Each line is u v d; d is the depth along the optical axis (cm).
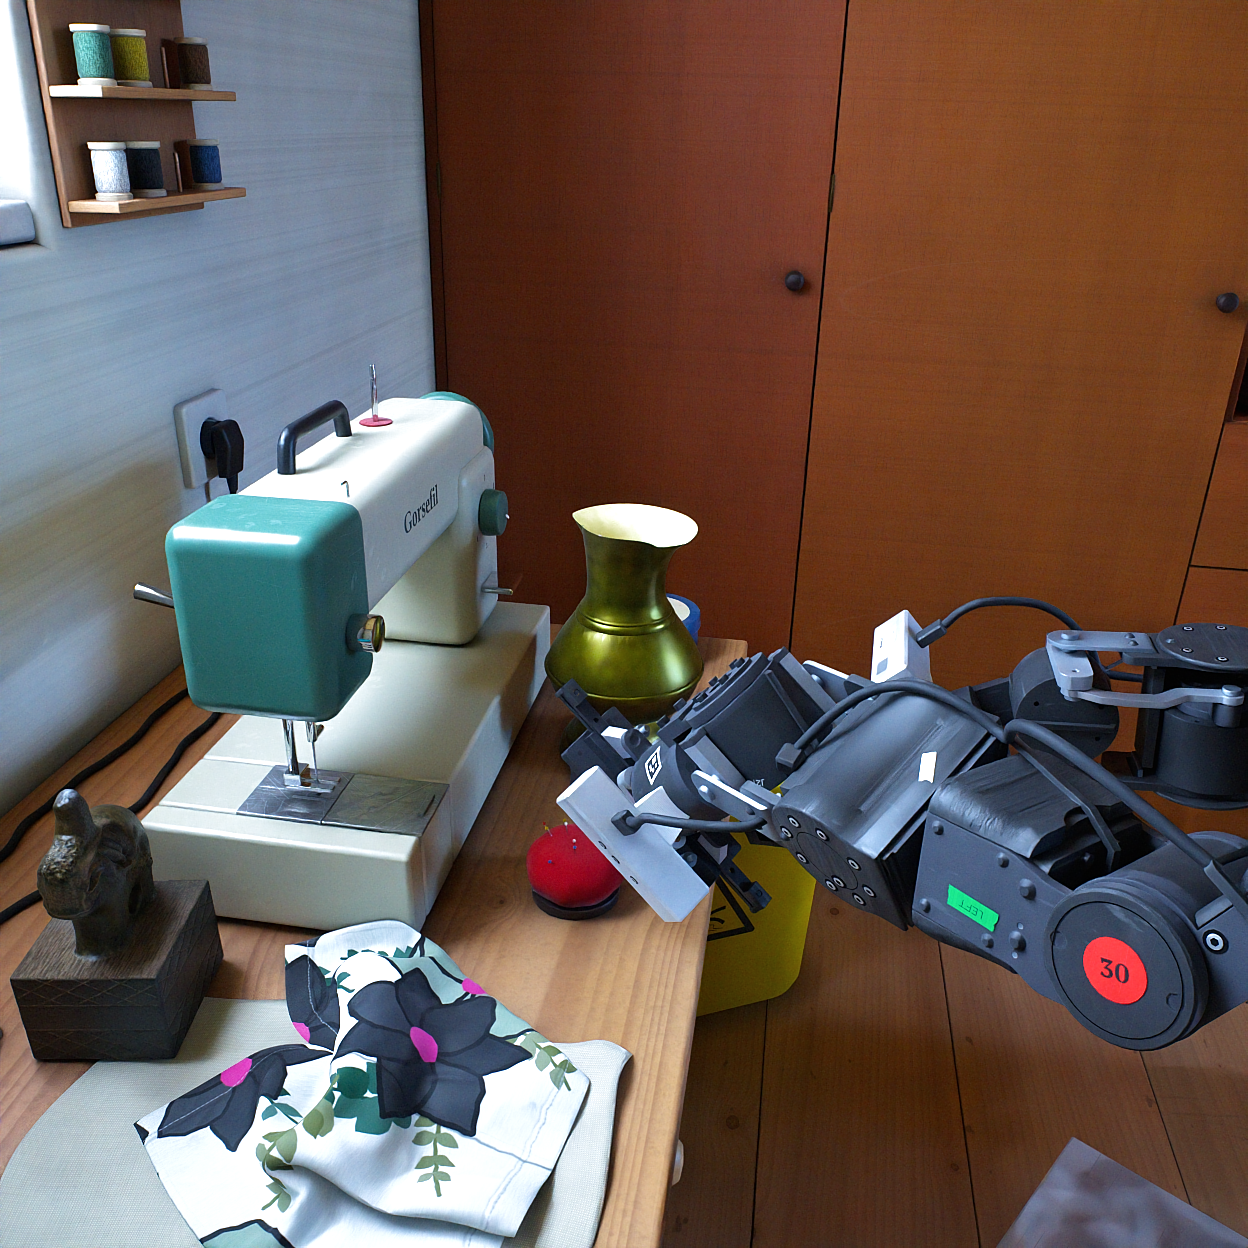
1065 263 155.3
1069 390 162.2
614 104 156.2
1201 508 166.1
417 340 167.6
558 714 100.4
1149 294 155.1
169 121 96.9
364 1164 53.8
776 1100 154.1
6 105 80.1
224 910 72.7
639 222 162.3
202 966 66.5
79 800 58.8
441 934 73.1
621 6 150.9
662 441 175.4
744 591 183.6
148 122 93.9
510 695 91.4
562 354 172.2
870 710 51.9
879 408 167.8
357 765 77.9
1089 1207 86.3
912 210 155.7
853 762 48.6
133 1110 59.4
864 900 48.9
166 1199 54.5
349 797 74.1
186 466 105.5
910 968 179.0
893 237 157.6
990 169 151.9
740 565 181.9
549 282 168.0
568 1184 55.9
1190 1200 140.4
